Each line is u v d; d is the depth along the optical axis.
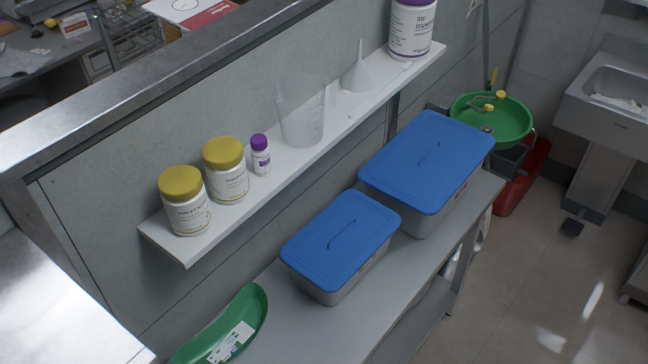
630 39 2.322
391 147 1.706
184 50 1.015
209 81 1.067
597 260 2.631
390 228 1.509
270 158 1.225
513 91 2.845
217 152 1.055
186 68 0.982
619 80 2.331
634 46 2.306
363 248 1.460
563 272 2.583
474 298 2.486
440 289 2.290
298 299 1.502
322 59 1.352
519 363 2.260
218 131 1.158
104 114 0.885
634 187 2.713
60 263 0.958
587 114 2.183
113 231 1.043
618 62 2.344
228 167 1.048
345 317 1.461
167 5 1.298
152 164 1.045
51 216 0.912
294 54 1.250
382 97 1.385
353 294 1.512
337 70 1.432
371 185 1.594
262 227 1.490
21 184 0.826
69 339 0.725
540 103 2.783
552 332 2.360
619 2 2.265
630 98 2.337
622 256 2.646
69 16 2.623
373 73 1.462
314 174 1.593
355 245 1.468
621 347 2.306
